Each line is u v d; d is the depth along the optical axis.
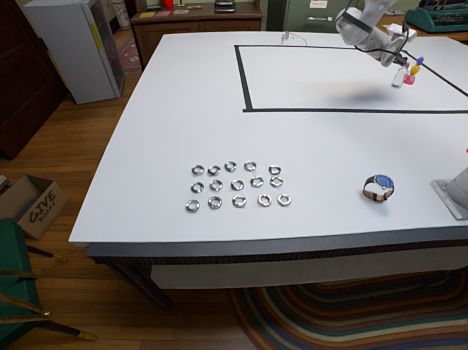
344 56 1.073
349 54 1.093
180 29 1.577
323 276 0.946
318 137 0.670
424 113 0.765
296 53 1.077
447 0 1.479
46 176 1.627
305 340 0.983
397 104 0.799
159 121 0.722
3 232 0.822
